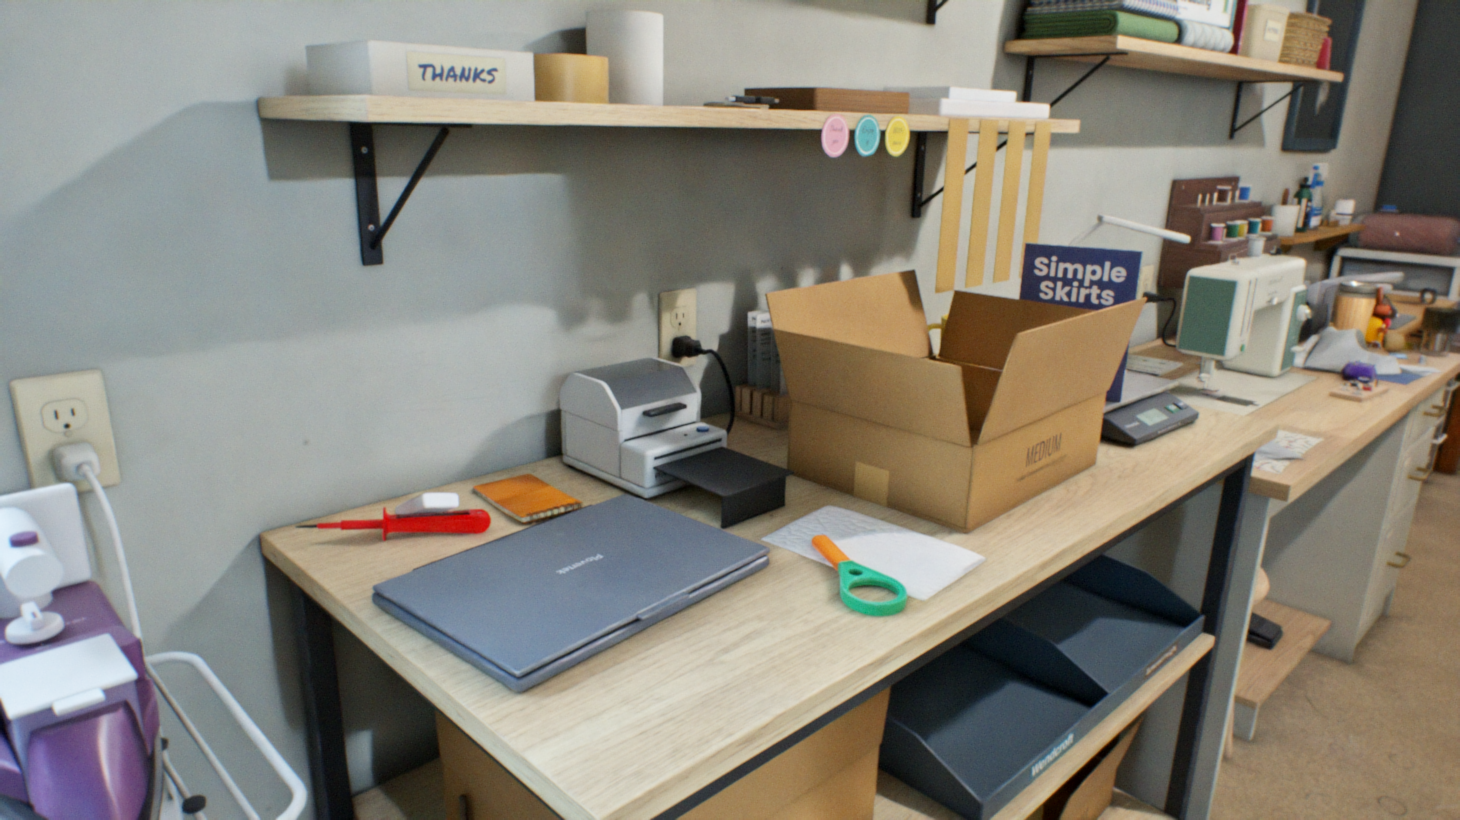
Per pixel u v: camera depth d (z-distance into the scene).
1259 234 2.651
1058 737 1.243
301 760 1.116
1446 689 2.344
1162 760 1.802
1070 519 1.098
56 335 0.857
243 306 0.961
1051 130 1.510
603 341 1.288
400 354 1.089
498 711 0.721
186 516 0.968
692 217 1.349
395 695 1.185
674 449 1.132
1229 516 1.517
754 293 1.470
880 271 1.679
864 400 1.096
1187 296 1.987
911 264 1.739
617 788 0.640
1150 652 1.507
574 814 0.635
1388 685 2.356
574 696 0.741
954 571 0.958
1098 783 1.594
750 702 0.738
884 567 0.966
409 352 1.097
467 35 1.060
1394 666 2.441
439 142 0.887
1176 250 2.467
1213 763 1.731
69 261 0.851
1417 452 2.418
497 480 1.179
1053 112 1.966
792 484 1.187
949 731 1.299
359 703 1.153
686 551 0.943
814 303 1.247
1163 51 1.764
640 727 0.705
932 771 1.164
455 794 1.020
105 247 0.868
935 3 1.610
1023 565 0.980
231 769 1.060
